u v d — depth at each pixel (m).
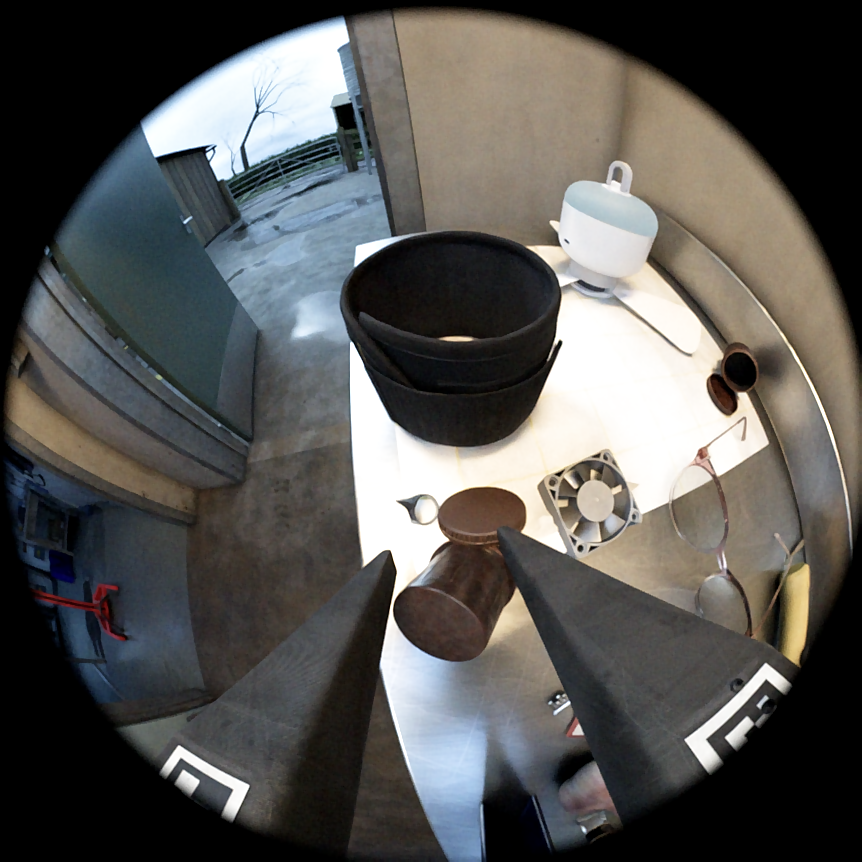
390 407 0.140
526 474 0.161
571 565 0.065
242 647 0.817
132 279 0.450
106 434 0.536
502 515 0.125
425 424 0.133
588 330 0.206
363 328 0.108
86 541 1.046
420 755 0.089
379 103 0.160
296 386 1.381
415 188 0.300
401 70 0.111
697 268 0.196
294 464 1.183
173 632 0.809
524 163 0.264
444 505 0.140
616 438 0.163
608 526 0.132
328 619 0.061
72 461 0.375
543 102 0.155
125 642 0.690
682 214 0.181
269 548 1.023
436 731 0.098
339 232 2.292
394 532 0.154
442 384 0.108
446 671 0.117
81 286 0.211
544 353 0.110
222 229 4.116
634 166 0.202
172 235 0.651
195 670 0.721
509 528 0.106
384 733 0.652
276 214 3.405
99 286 0.289
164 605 0.877
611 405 0.174
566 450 0.164
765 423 0.148
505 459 0.166
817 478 0.073
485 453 0.169
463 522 0.124
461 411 0.117
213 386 0.999
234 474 1.100
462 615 0.084
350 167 4.317
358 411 0.191
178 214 0.657
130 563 0.981
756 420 0.151
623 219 0.131
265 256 2.364
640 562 0.129
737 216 0.096
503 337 0.090
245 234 3.195
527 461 0.164
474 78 0.128
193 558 1.007
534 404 0.143
